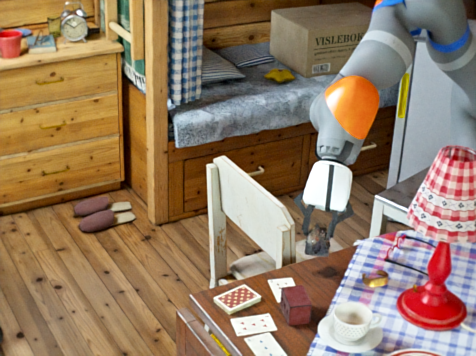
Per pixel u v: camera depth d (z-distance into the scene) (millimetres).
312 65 3777
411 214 1679
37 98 3341
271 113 3523
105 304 2981
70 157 3541
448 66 2149
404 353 1630
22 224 3464
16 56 3260
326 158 1863
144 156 3567
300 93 3599
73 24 3406
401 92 3323
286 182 3780
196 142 3379
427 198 1627
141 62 3320
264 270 2435
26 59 3247
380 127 3941
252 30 4226
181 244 3377
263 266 2455
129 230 3460
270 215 2068
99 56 3405
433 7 1964
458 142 2356
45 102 3371
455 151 1661
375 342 1661
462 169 1581
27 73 3270
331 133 1848
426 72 3249
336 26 3752
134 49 3188
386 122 3948
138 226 3492
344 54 3835
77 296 3018
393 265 1954
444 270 1713
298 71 3835
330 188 1840
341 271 1925
